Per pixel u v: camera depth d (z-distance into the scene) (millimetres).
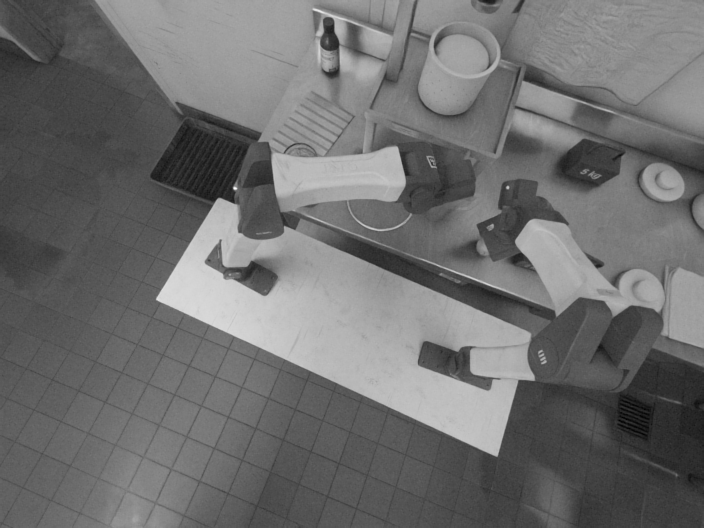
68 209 1582
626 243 784
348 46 892
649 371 1518
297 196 357
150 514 1276
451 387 698
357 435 1386
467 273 744
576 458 1405
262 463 1341
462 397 693
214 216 772
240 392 1407
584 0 577
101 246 1543
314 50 889
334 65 843
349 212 769
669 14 548
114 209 1594
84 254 1529
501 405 693
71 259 1520
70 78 1777
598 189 819
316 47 892
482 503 1343
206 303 718
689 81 689
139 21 1166
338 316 725
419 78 670
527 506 1348
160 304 1487
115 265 1523
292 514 1299
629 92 693
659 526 1353
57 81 1767
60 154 1656
